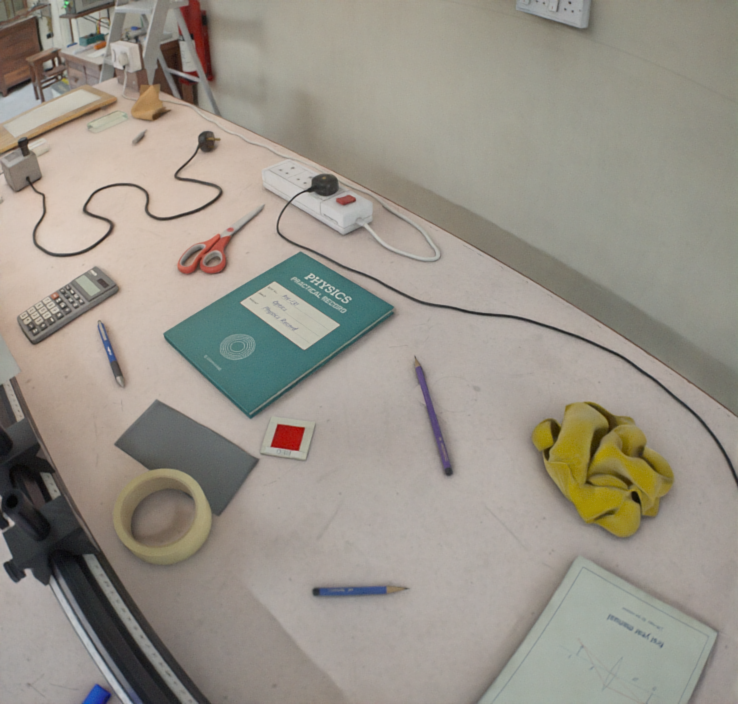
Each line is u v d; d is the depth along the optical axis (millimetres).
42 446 490
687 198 1039
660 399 617
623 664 381
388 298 748
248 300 726
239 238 853
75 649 398
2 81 4536
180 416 600
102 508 513
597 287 1373
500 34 1182
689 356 1229
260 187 972
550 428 560
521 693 375
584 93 1107
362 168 1873
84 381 637
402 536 502
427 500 530
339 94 1754
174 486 529
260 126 2228
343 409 613
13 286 779
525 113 1266
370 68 1581
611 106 1071
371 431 591
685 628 395
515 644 420
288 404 617
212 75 2309
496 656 413
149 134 1185
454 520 514
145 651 357
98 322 697
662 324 1258
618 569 464
